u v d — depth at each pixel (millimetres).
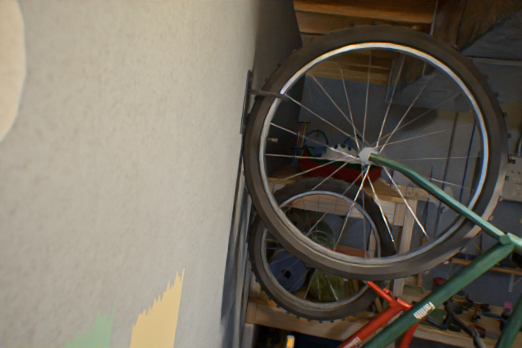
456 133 3420
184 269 887
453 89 2147
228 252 1345
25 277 396
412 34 1210
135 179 585
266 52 1471
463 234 1227
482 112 1213
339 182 1677
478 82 1197
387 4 2038
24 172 371
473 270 1236
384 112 3468
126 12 498
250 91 1233
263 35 1367
